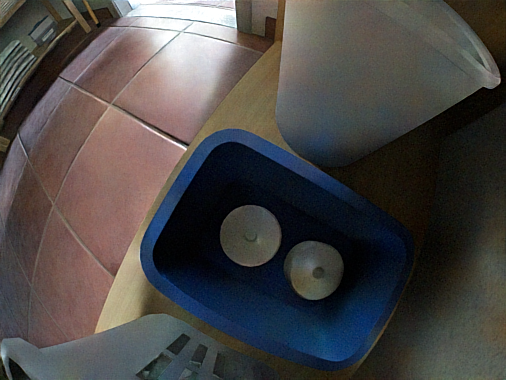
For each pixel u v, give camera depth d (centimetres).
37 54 45.7
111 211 41.3
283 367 23.5
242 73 49.4
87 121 47.5
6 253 36.5
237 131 19.0
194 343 20.5
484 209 15.4
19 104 55.2
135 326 17.6
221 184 26.8
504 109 12.0
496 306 7.0
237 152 21.1
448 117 26.1
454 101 8.4
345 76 11.7
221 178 25.6
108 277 37.6
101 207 41.5
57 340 30.9
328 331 19.7
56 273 36.9
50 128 48.1
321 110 17.4
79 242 39.5
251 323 16.4
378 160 31.0
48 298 34.6
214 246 27.8
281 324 18.7
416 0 10.0
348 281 23.9
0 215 40.3
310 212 26.9
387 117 13.0
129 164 43.9
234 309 17.6
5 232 38.6
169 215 17.3
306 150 27.5
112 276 37.9
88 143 45.6
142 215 41.1
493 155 15.2
